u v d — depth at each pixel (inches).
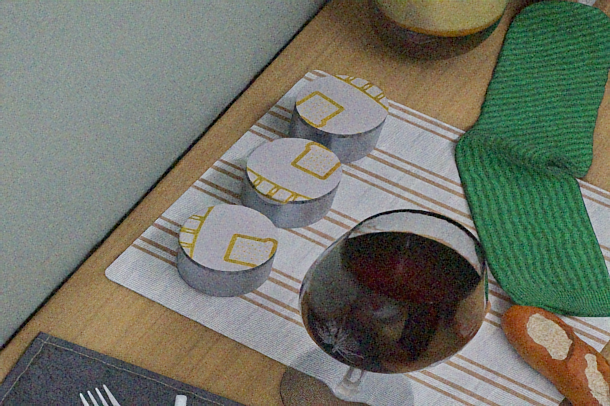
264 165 39.50
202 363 38.35
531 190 41.26
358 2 45.39
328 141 40.60
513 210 40.87
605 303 39.23
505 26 44.96
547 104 43.09
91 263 39.98
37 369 37.98
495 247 40.17
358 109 40.62
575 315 38.95
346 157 41.43
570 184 41.22
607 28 43.60
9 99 29.02
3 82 28.25
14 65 28.20
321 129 40.21
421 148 42.22
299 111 40.54
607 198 41.38
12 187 32.24
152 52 34.73
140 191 41.33
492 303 39.42
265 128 42.51
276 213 39.76
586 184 41.63
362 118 40.45
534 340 37.87
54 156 33.33
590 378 37.22
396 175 41.68
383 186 41.46
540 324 38.16
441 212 41.01
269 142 39.93
